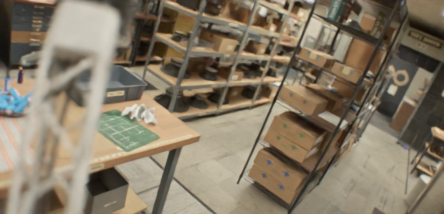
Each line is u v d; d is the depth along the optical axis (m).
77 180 0.366
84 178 0.442
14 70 3.071
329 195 2.963
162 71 3.185
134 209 1.642
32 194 0.344
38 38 3.088
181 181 2.393
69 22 0.379
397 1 1.672
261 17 4.041
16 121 0.988
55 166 0.869
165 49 5.183
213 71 3.493
